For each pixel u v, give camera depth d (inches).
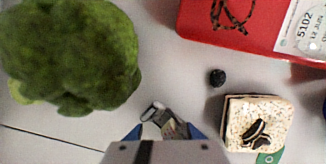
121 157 5.55
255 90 10.79
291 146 11.65
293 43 9.72
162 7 9.82
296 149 11.69
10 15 5.14
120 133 11.90
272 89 10.74
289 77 10.52
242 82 10.70
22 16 5.17
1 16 5.20
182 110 11.31
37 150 12.49
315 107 10.92
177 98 11.12
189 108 11.25
